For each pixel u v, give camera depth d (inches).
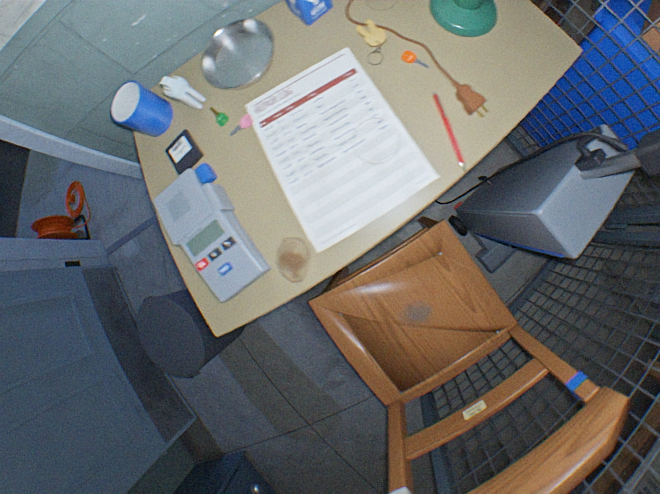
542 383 24.77
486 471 16.91
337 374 28.65
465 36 19.38
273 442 20.91
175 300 23.85
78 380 12.41
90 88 14.27
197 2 16.77
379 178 15.46
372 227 14.25
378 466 19.06
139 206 40.46
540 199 16.28
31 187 39.28
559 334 28.90
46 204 37.89
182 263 12.93
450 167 15.62
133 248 36.49
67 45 11.12
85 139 16.29
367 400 26.21
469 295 21.24
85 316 20.60
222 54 19.18
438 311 20.72
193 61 19.59
